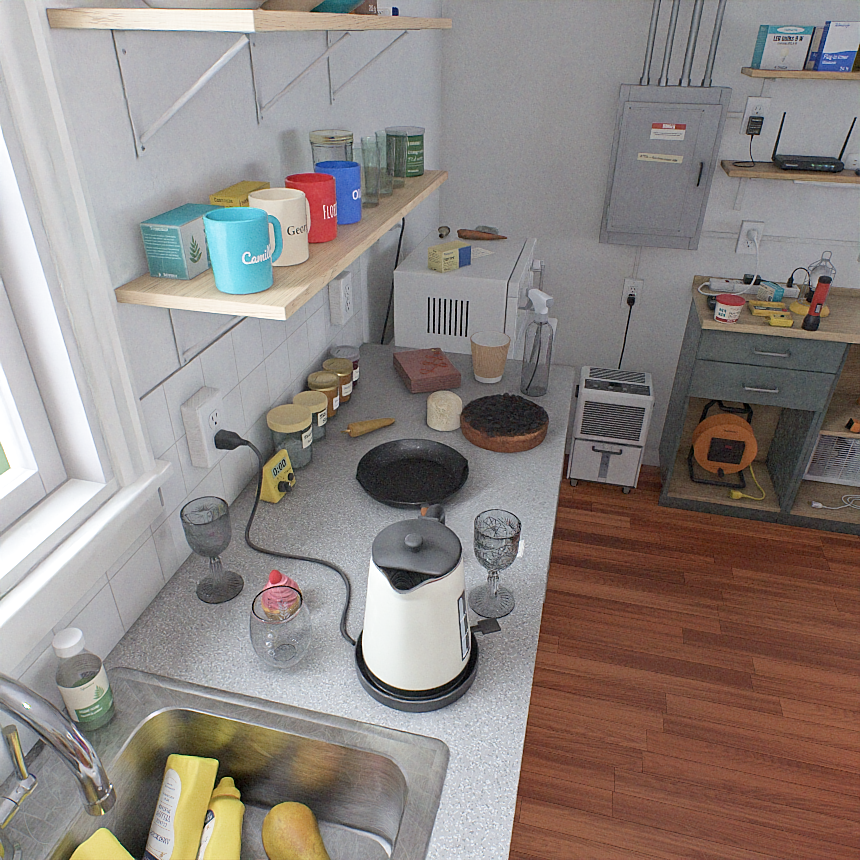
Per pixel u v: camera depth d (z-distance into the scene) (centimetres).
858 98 220.0
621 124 230.8
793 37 202.2
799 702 199.3
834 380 231.7
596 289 272.0
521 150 252.3
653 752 185.0
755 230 243.5
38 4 70.7
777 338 227.2
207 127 106.8
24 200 74.7
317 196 105.7
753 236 240.1
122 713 90.3
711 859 161.4
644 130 230.0
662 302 268.4
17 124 72.4
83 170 79.9
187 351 106.9
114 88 85.7
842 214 237.8
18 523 86.9
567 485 291.9
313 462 142.6
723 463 273.5
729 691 202.3
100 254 84.5
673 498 276.4
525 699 93.1
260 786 95.3
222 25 70.1
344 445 148.5
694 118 224.7
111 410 91.7
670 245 247.4
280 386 144.5
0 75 69.7
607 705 197.6
